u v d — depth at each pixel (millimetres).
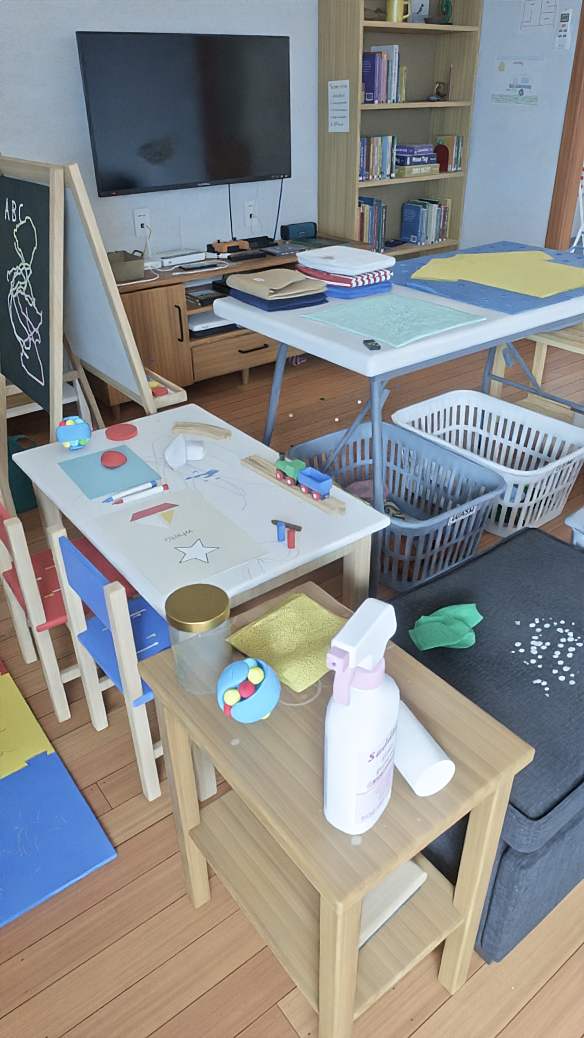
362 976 918
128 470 1524
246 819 1120
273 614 1016
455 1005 1080
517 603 1257
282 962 939
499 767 794
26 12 2538
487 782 778
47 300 1656
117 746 1520
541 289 1814
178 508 1386
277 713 868
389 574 2032
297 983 917
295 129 3391
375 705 650
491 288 1848
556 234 3523
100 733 1551
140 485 1447
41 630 1437
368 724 643
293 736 837
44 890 1236
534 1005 1078
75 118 2785
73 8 2622
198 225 3294
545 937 1165
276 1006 1083
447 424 2556
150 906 1220
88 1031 1056
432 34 3610
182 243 3169
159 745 1363
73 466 1544
